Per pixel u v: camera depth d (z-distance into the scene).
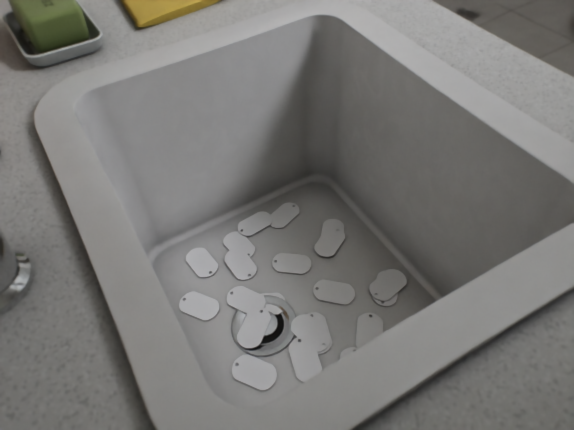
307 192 0.751
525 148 0.460
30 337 0.367
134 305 0.368
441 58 0.580
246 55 0.624
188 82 0.604
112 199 0.441
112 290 0.378
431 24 0.629
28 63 0.607
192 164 0.659
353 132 0.678
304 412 0.312
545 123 0.495
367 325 0.599
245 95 0.650
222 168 0.685
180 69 0.591
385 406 0.314
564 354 0.342
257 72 0.643
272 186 0.744
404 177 0.613
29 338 0.367
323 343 0.585
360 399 0.316
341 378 0.325
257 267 0.663
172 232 0.694
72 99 0.541
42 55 0.586
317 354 0.575
